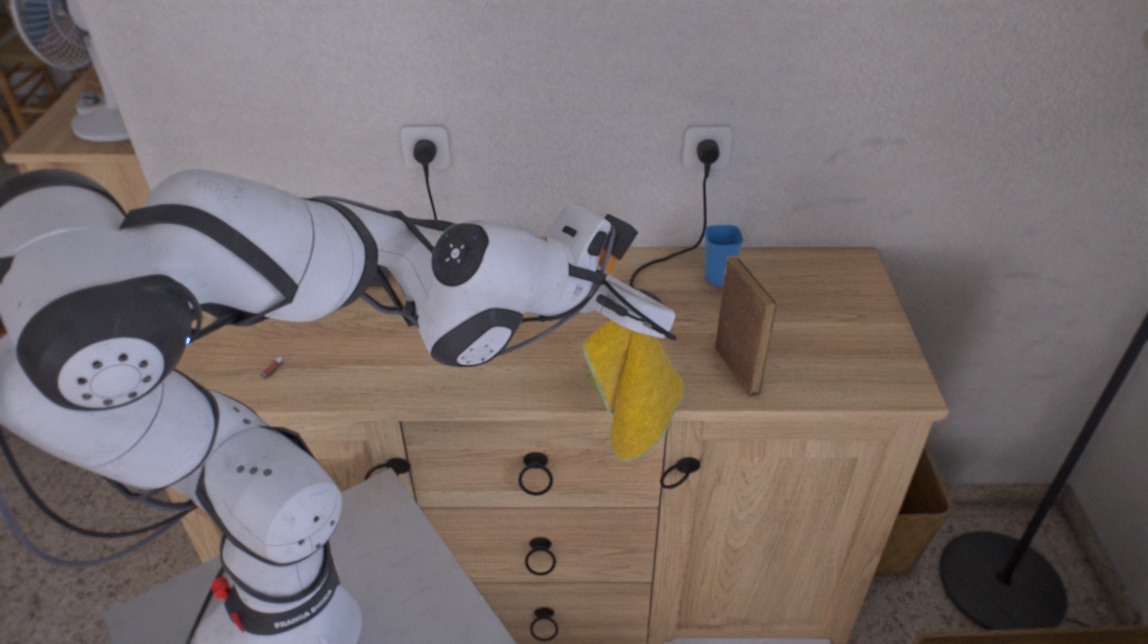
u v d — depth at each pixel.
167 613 1.165
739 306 1.311
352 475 1.444
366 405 1.334
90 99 1.914
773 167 1.547
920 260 1.685
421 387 1.365
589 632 1.772
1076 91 1.454
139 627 1.149
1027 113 1.480
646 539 1.562
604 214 1.612
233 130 1.495
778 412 1.327
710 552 1.591
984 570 2.001
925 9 1.362
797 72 1.430
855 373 1.391
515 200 1.591
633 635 1.781
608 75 1.432
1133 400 1.888
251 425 0.916
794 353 1.428
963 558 2.031
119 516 2.139
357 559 1.230
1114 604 1.947
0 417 0.672
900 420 1.358
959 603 1.944
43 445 0.702
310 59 1.411
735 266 1.305
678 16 1.367
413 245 0.953
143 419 0.735
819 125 1.493
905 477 1.450
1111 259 1.685
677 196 1.586
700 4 1.355
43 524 2.120
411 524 1.277
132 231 0.658
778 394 1.355
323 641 1.055
